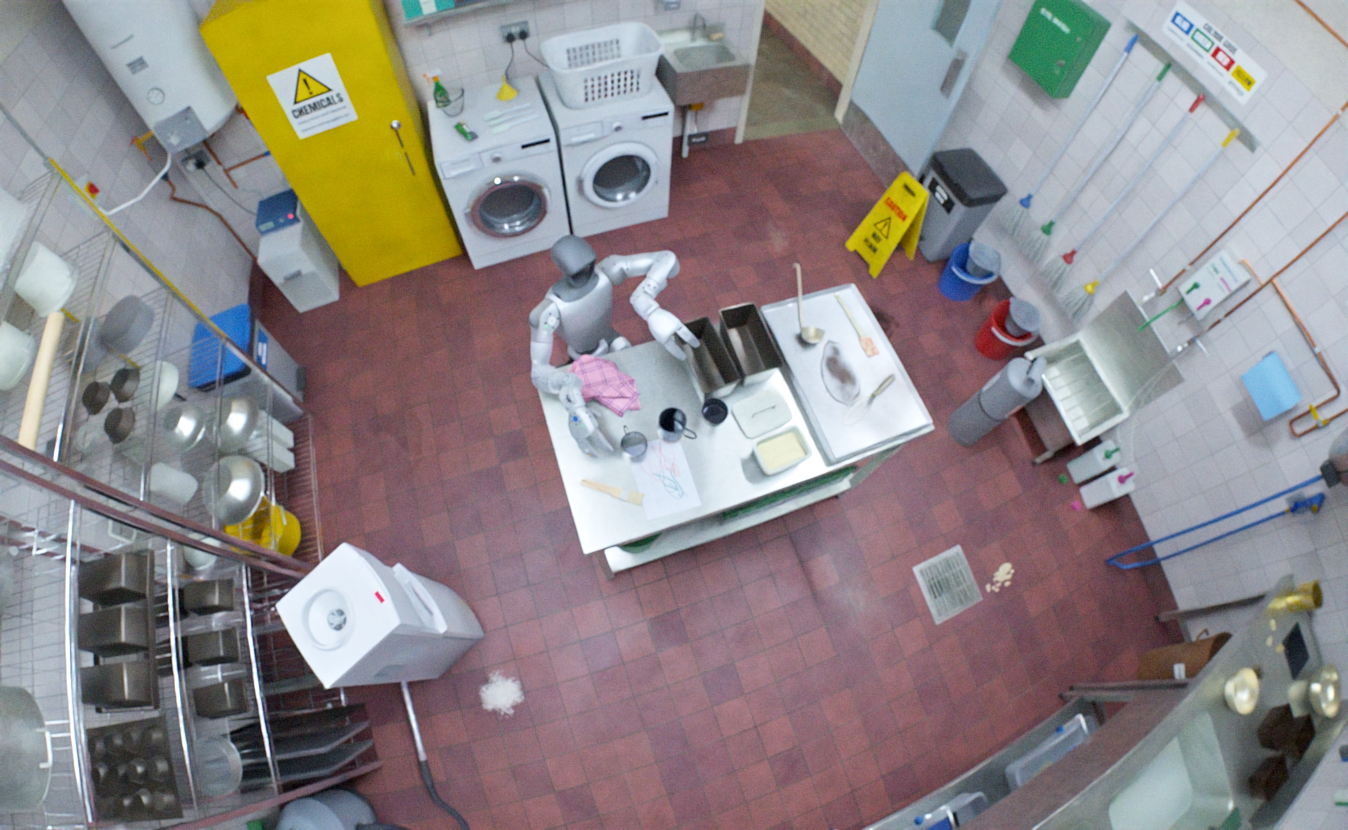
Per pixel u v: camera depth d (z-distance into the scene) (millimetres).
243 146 2379
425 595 1807
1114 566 2288
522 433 2673
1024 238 2567
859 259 3157
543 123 2458
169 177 2182
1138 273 1983
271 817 1656
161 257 2066
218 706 1304
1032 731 1815
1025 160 2451
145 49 1413
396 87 2081
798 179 3464
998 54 2322
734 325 1855
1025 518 2434
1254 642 1263
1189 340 1721
